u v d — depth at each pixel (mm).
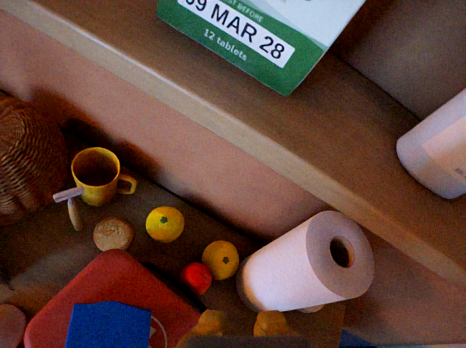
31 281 387
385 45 228
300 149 158
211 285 500
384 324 699
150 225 470
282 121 164
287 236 403
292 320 526
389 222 164
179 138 431
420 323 619
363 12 216
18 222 418
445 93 237
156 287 388
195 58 162
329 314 564
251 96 164
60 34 145
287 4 133
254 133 152
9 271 381
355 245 374
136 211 511
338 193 162
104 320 317
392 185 181
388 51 231
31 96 495
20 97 512
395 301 577
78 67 390
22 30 371
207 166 458
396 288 533
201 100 148
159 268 417
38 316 312
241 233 589
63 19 138
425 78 235
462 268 171
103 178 510
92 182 498
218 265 473
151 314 366
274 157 159
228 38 160
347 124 194
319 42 142
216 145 413
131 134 469
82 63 381
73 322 302
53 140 420
